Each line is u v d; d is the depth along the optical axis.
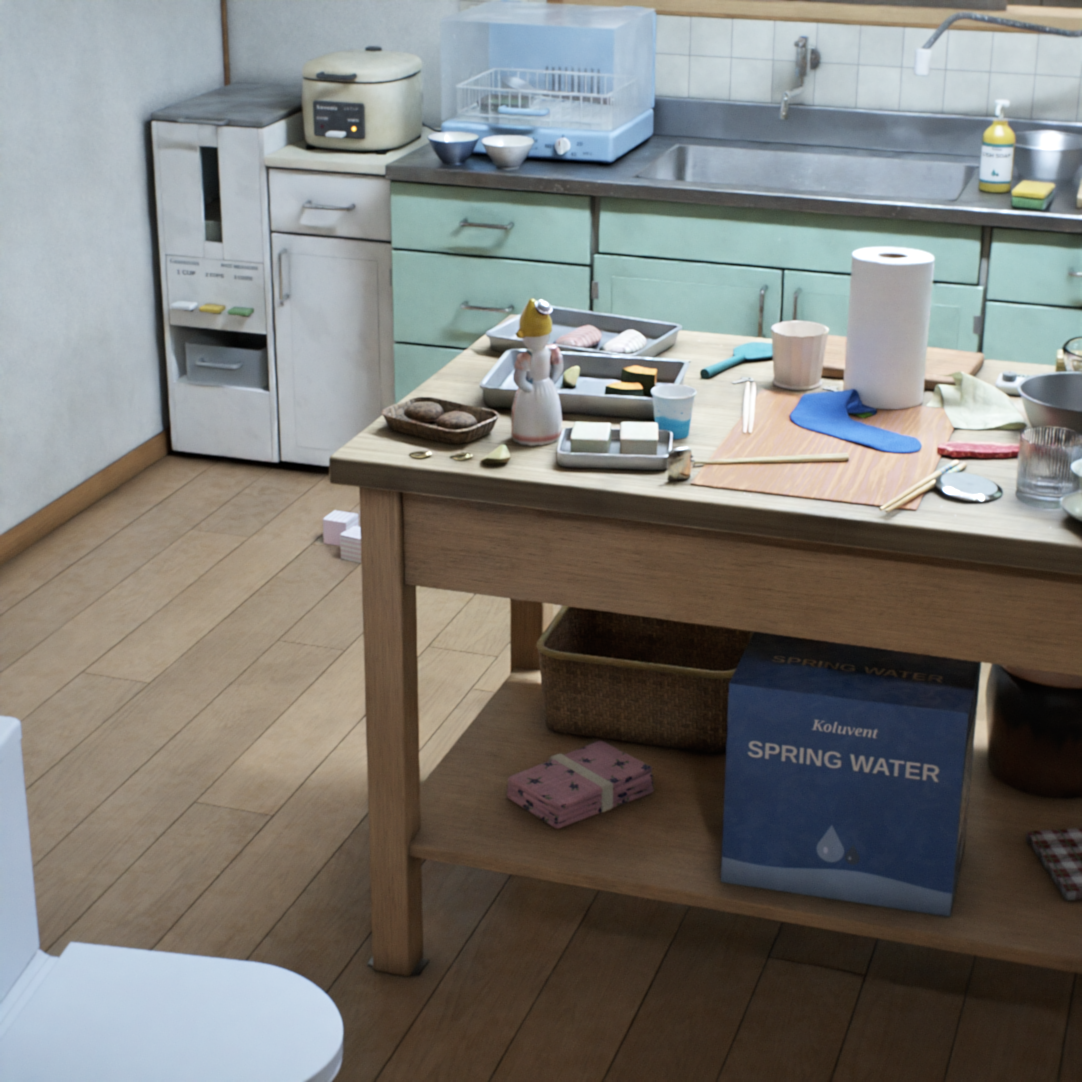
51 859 3.577
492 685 4.220
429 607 4.581
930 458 2.931
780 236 4.674
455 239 4.920
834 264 4.658
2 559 4.786
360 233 5.082
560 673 3.460
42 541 4.927
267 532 4.989
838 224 4.623
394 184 4.919
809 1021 3.150
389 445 2.979
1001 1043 3.101
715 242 4.725
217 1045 2.433
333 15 5.417
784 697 2.940
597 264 4.832
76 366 5.013
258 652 4.360
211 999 2.519
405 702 3.084
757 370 3.324
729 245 4.718
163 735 4.008
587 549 2.905
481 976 3.256
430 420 3.029
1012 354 4.604
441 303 4.989
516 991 3.219
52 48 4.741
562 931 3.377
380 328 5.156
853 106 5.075
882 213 4.563
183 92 5.357
